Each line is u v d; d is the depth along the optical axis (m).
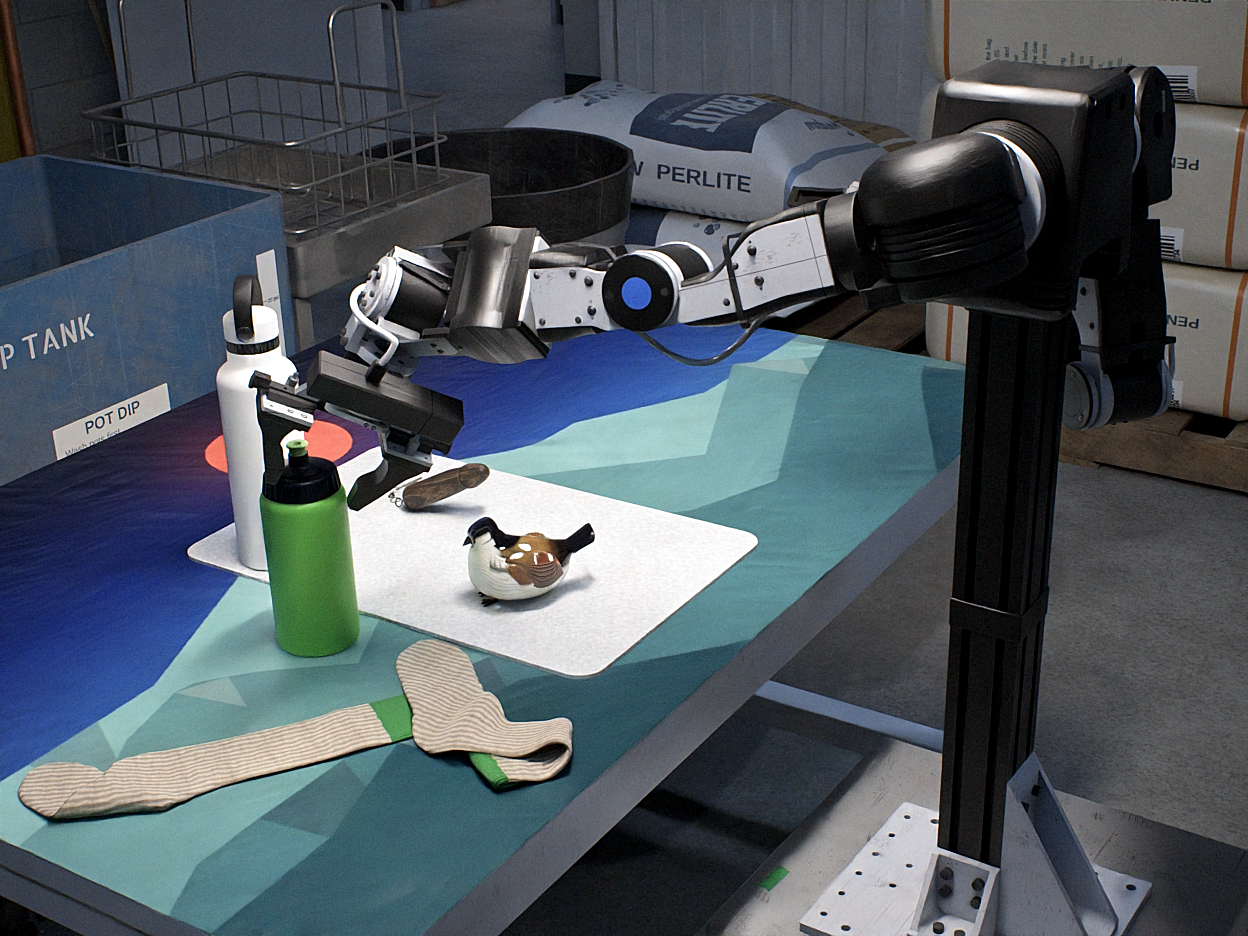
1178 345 3.469
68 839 1.274
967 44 3.438
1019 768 1.507
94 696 1.458
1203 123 3.260
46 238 2.714
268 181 3.017
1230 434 3.450
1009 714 1.459
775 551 1.670
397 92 2.783
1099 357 1.426
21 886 1.307
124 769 1.333
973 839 1.528
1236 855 1.660
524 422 1.982
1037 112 1.233
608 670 1.474
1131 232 1.411
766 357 2.154
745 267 1.228
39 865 1.261
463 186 2.749
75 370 2.169
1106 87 1.245
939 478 1.831
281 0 5.415
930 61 3.505
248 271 2.387
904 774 1.797
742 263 1.228
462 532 1.717
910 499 1.772
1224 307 3.391
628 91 4.418
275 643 1.532
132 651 1.525
